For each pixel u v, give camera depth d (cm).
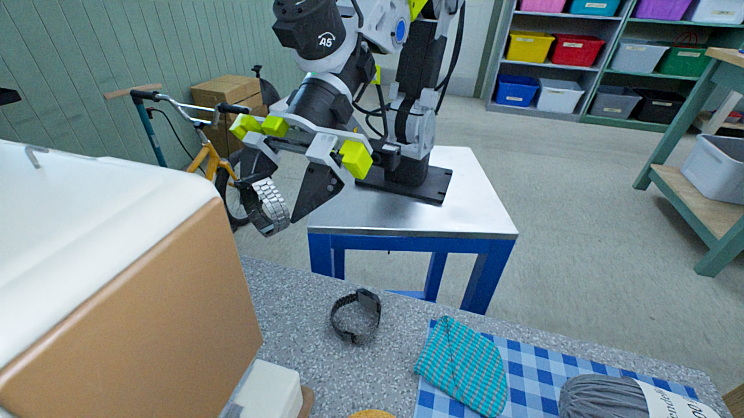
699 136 182.7
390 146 44.2
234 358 18.1
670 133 192.2
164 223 12.4
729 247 141.7
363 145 29.5
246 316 18.5
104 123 163.5
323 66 30.9
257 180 29.4
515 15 317.0
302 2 27.6
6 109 126.7
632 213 193.0
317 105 32.0
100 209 11.7
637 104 308.3
